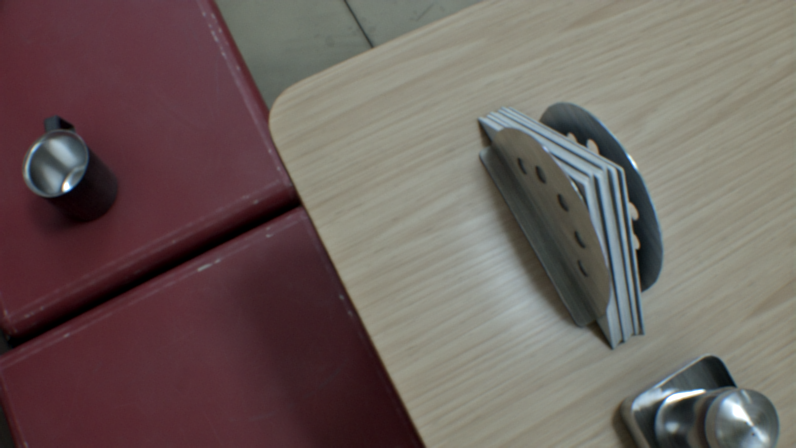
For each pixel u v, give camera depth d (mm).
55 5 771
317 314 662
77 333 657
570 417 368
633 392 372
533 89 427
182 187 701
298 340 655
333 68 432
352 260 395
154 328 658
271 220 700
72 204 638
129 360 649
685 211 403
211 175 705
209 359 650
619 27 441
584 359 378
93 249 682
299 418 633
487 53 435
